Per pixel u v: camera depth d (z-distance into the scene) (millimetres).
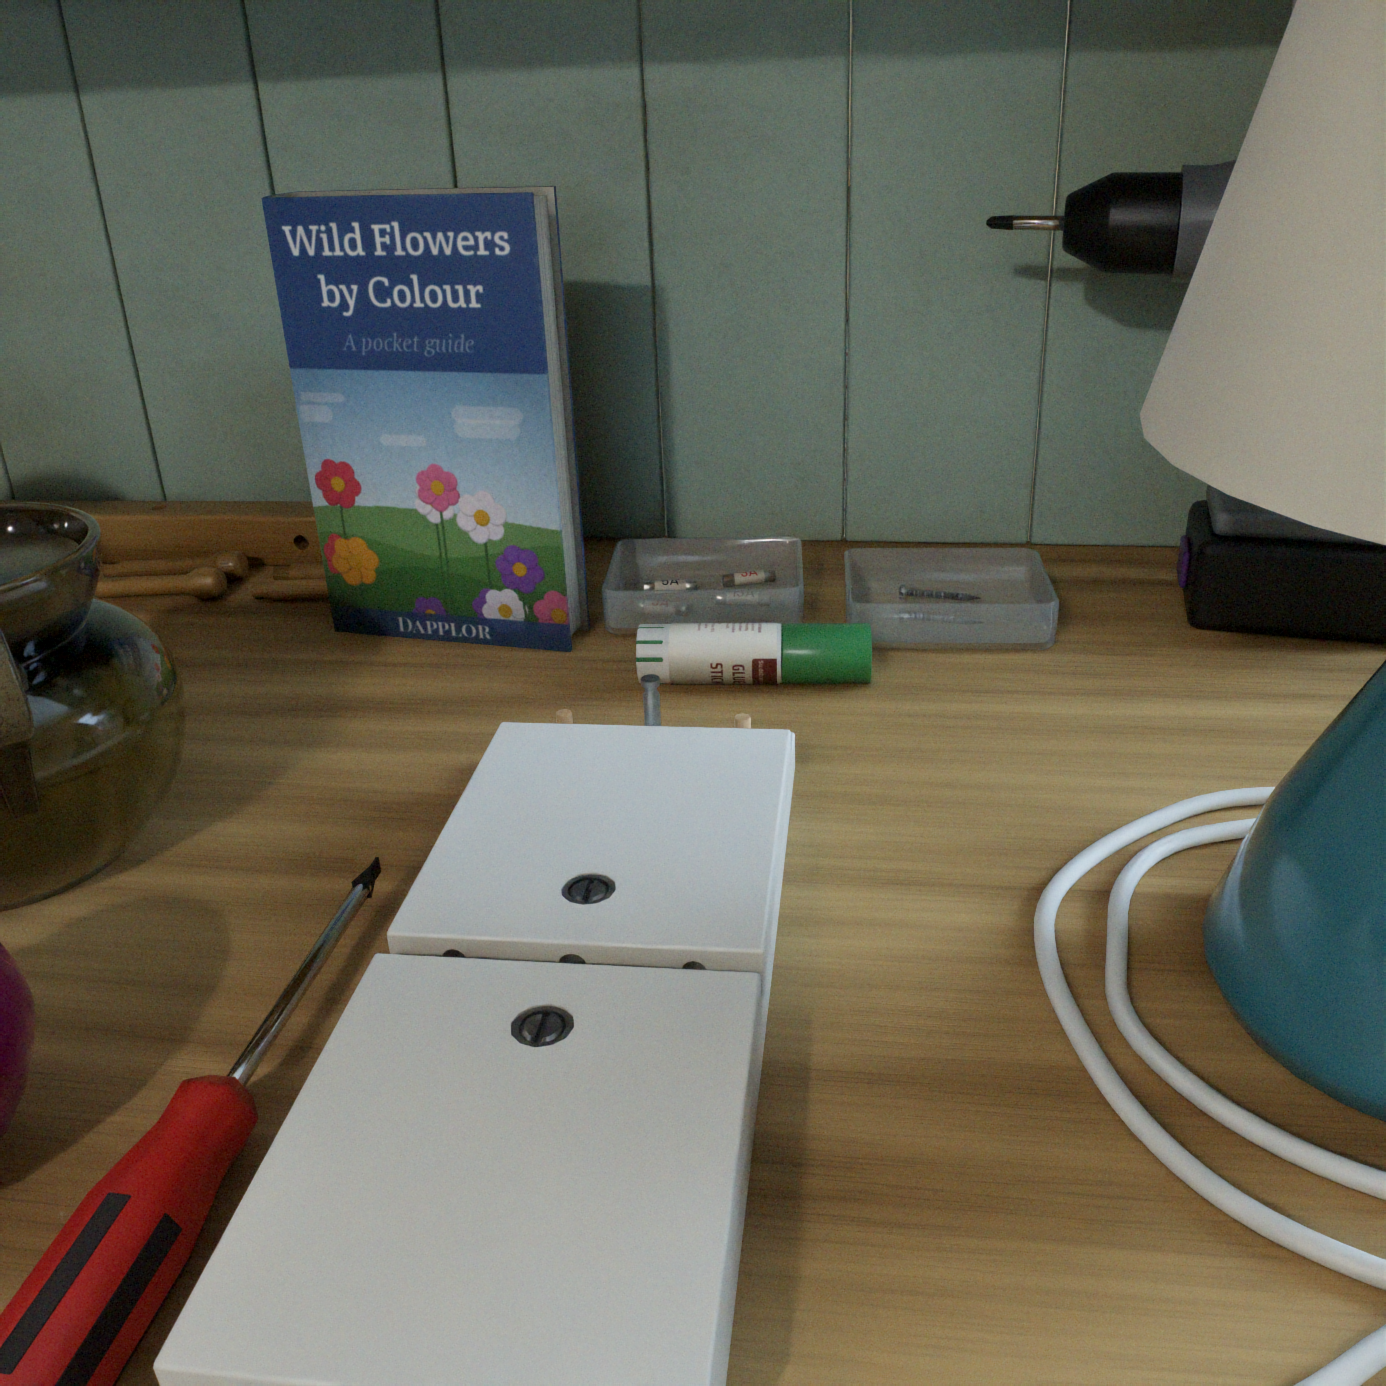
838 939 378
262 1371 224
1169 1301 264
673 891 351
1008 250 603
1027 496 655
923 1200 291
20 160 645
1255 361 249
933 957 369
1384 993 297
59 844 384
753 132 595
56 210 655
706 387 652
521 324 505
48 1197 299
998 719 497
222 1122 294
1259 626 553
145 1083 333
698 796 395
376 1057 296
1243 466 250
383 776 474
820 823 435
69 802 380
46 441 715
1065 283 606
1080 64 563
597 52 588
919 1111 316
